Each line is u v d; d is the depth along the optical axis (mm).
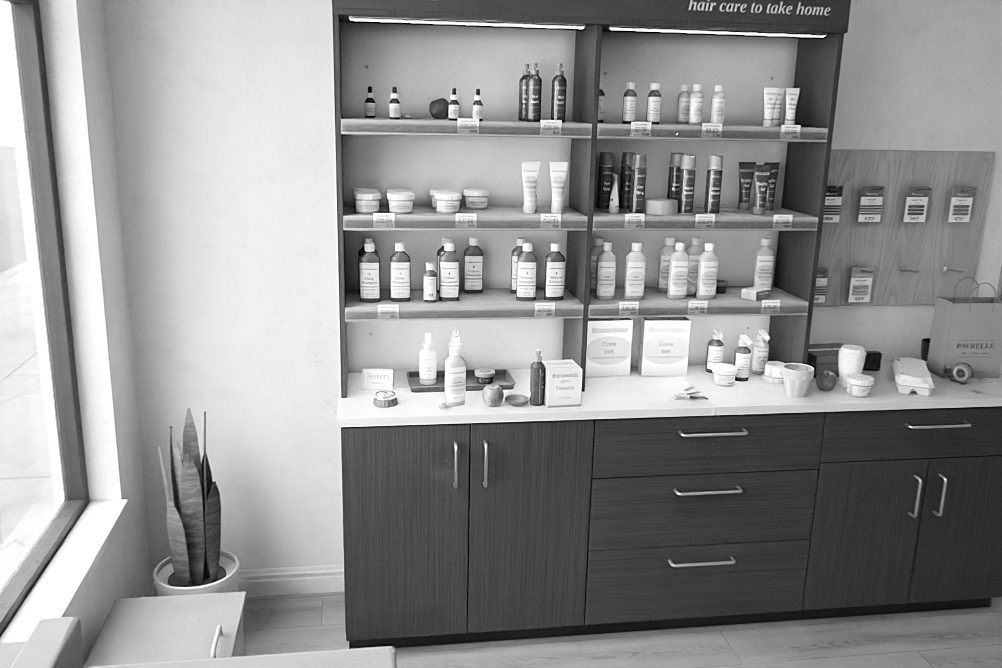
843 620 3287
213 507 2903
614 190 2968
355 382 3085
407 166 3039
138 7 2803
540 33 2995
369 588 2911
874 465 3081
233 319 3093
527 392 3022
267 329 3120
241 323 3101
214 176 2965
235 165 2966
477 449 2845
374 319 2864
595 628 3160
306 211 3038
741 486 3023
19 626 2192
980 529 3216
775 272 3331
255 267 3060
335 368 3191
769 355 3392
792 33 2862
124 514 2922
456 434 2821
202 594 2657
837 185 3285
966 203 3343
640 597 3074
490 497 2894
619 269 3245
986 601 3389
